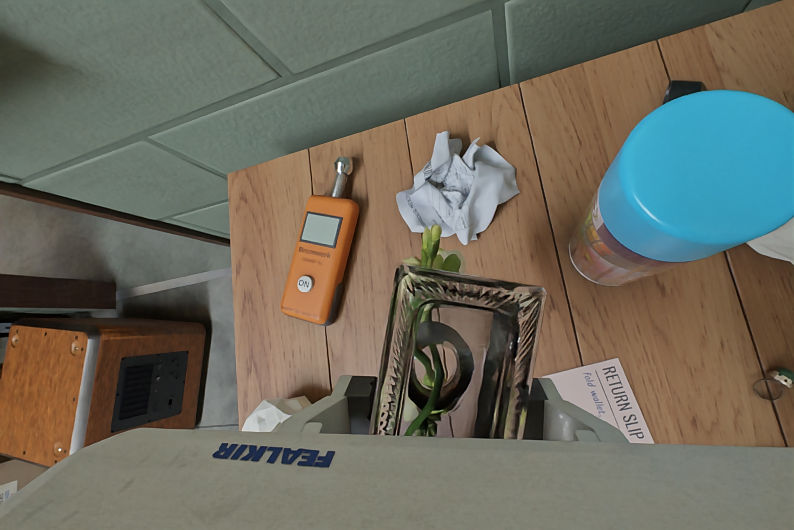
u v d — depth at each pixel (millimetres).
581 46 421
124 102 415
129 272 1724
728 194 139
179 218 770
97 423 1111
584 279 327
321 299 378
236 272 451
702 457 89
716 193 140
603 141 339
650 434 294
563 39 407
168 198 669
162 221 777
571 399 315
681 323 299
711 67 319
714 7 390
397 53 396
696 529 72
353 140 425
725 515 74
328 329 400
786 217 133
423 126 399
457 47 399
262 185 458
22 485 1438
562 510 77
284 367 410
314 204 397
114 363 1156
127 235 1765
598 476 85
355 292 396
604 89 345
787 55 303
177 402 1364
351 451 96
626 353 308
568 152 347
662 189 146
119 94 402
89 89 389
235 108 450
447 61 418
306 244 393
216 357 1494
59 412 1099
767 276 286
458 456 93
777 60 305
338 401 133
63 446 1073
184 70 381
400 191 397
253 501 83
